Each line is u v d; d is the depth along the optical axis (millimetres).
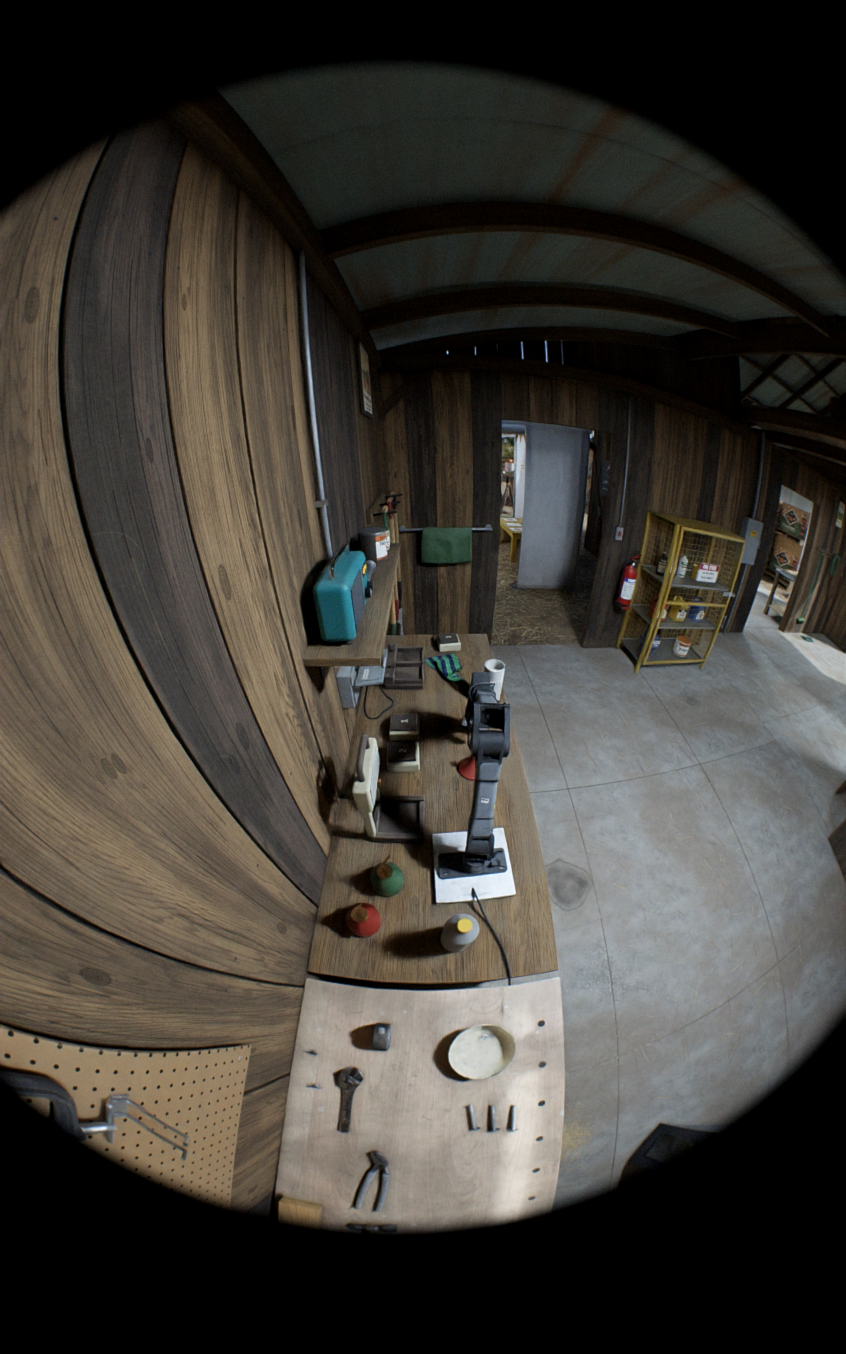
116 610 241
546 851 1519
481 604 2952
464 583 2856
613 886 1245
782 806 1143
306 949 586
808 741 1434
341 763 1064
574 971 921
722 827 1272
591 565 5142
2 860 85
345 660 738
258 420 477
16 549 128
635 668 2685
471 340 1755
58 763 164
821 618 2638
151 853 247
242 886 404
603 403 1870
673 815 1482
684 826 1392
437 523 2589
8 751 118
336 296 735
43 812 137
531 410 2011
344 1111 213
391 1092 269
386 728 1268
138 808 246
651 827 1468
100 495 203
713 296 520
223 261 238
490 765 707
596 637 3032
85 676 204
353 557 839
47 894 111
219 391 351
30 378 89
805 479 1696
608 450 4384
